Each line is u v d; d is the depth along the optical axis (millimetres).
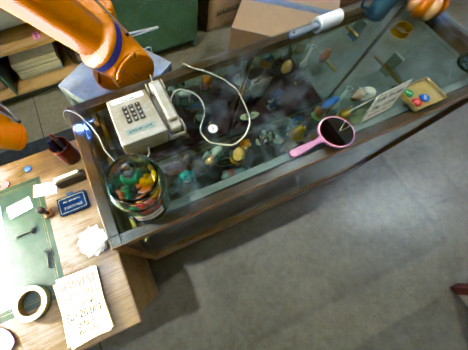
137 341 1363
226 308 1417
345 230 1568
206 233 1271
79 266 779
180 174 889
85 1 803
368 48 1155
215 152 1065
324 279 1468
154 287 1296
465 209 1610
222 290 1451
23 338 711
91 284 749
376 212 1607
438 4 800
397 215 1599
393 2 801
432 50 2092
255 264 1500
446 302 1420
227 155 1271
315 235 1558
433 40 2132
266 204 1322
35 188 871
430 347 1344
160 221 635
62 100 1938
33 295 751
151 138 651
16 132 769
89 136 886
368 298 1430
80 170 871
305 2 1414
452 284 1453
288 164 689
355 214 1604
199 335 1371
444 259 1503
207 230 1275
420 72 2010
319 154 699
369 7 851
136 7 1606
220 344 1356
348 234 1559
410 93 745
